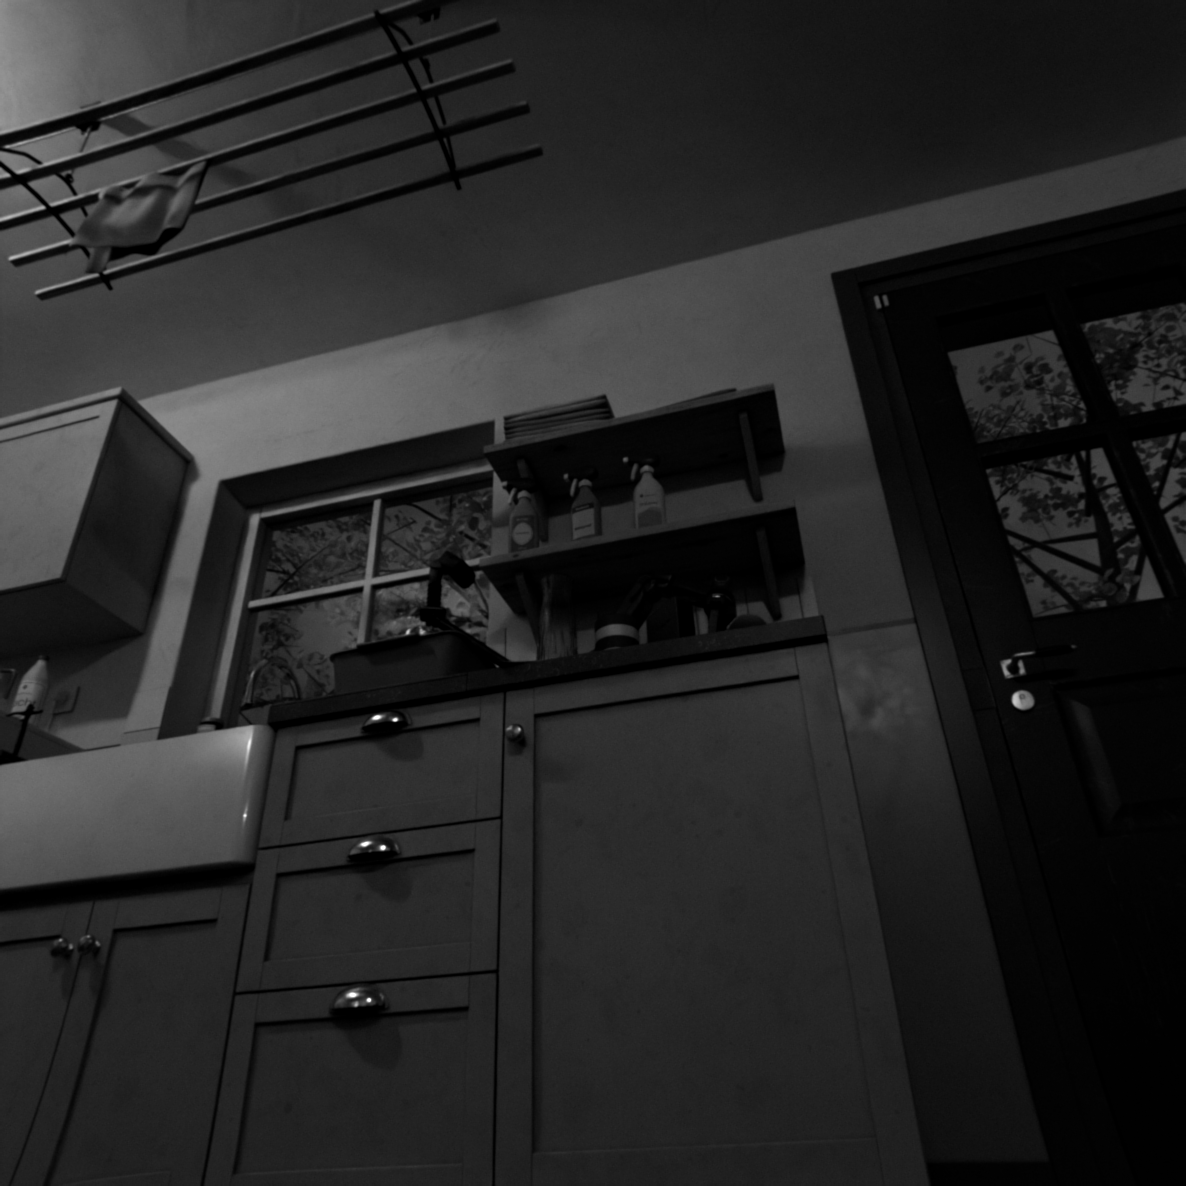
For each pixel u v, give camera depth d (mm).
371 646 1900
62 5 2315
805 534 2392
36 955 1680
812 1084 1246
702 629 2326
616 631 1764
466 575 2187
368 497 3140
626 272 3056
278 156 2660
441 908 1513
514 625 2500
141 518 2942
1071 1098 1643
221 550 3080
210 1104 1448
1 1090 1569
